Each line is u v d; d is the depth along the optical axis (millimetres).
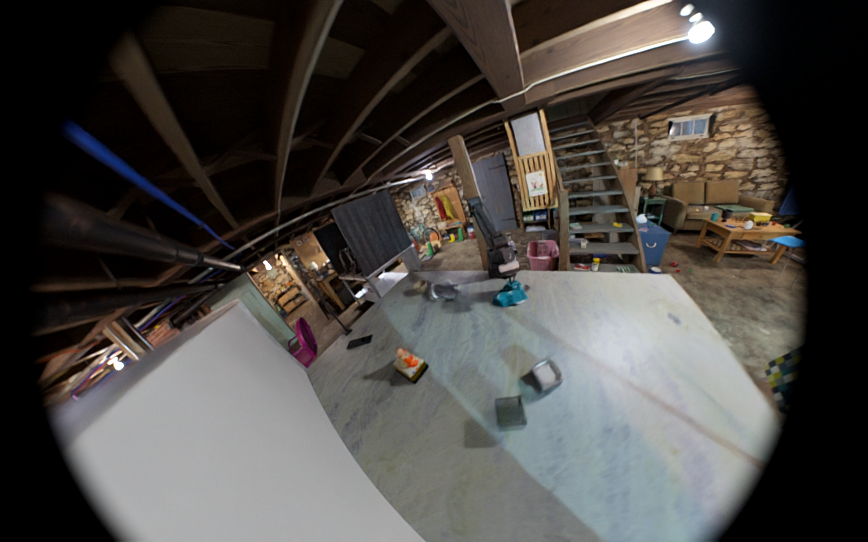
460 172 1553
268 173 777
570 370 376
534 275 828
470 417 411
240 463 110
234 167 589
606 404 246
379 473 335
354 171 1417
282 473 154
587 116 1372
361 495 233
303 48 168
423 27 228
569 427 262
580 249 1476
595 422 233
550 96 652
